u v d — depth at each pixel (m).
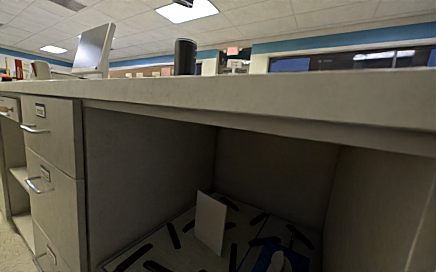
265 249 0.494
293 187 0.750
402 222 0.150
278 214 0.796
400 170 0.171
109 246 0.506
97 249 0.477
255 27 3.793
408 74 0.106
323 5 2.855
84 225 0.449
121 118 0.474
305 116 0.138
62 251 0.523
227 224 0.684
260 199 0.837
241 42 4.550
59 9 3.772
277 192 0.789
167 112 0.257
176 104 0.212
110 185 0.479
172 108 0.250
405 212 0.148
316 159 0.694
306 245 0.628
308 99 0.136
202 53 5.231
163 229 0.644
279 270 0.421
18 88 0.607
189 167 0.769
